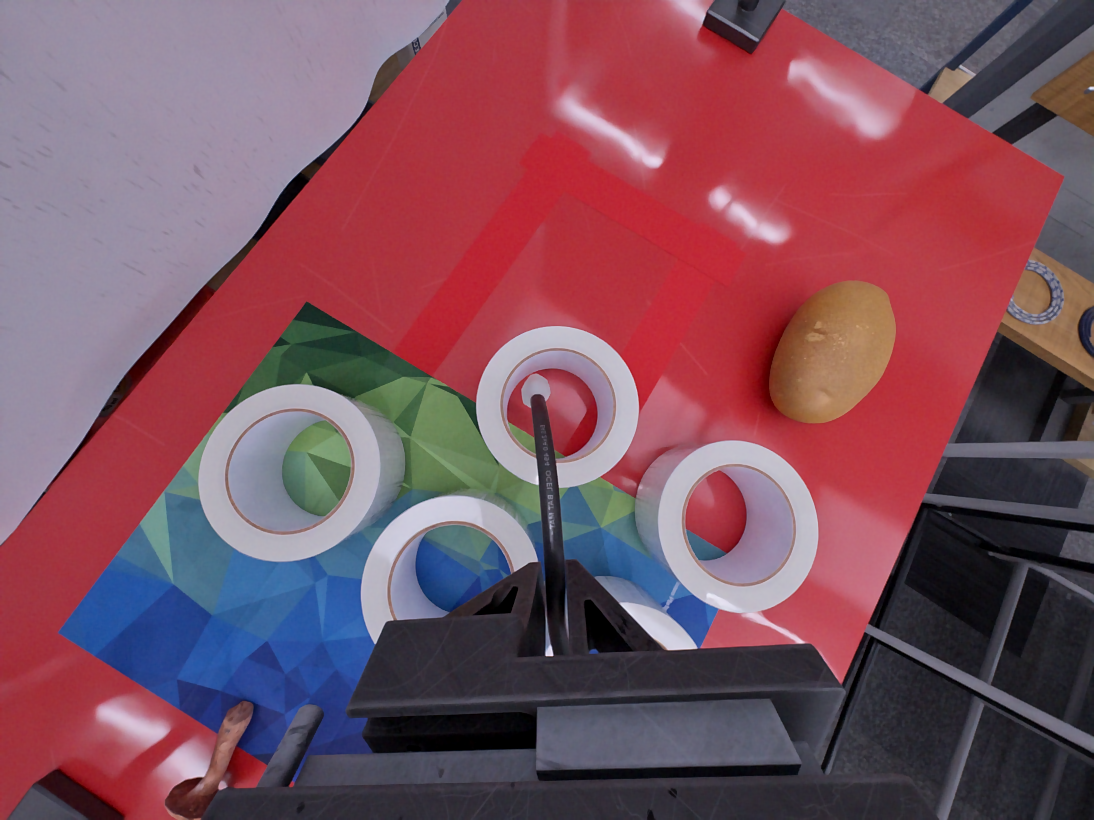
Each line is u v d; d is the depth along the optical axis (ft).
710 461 0.761
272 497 0.797
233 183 0.835
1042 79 2.616
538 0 1.082
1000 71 2.688
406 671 0.214
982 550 3.872
